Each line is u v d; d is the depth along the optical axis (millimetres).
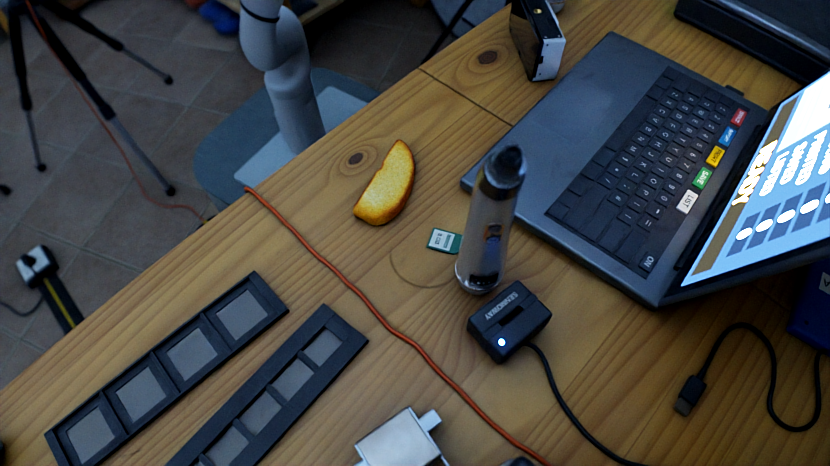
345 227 480
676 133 513
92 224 1383
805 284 421
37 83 1734
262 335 425
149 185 1450
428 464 343
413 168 501
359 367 409
